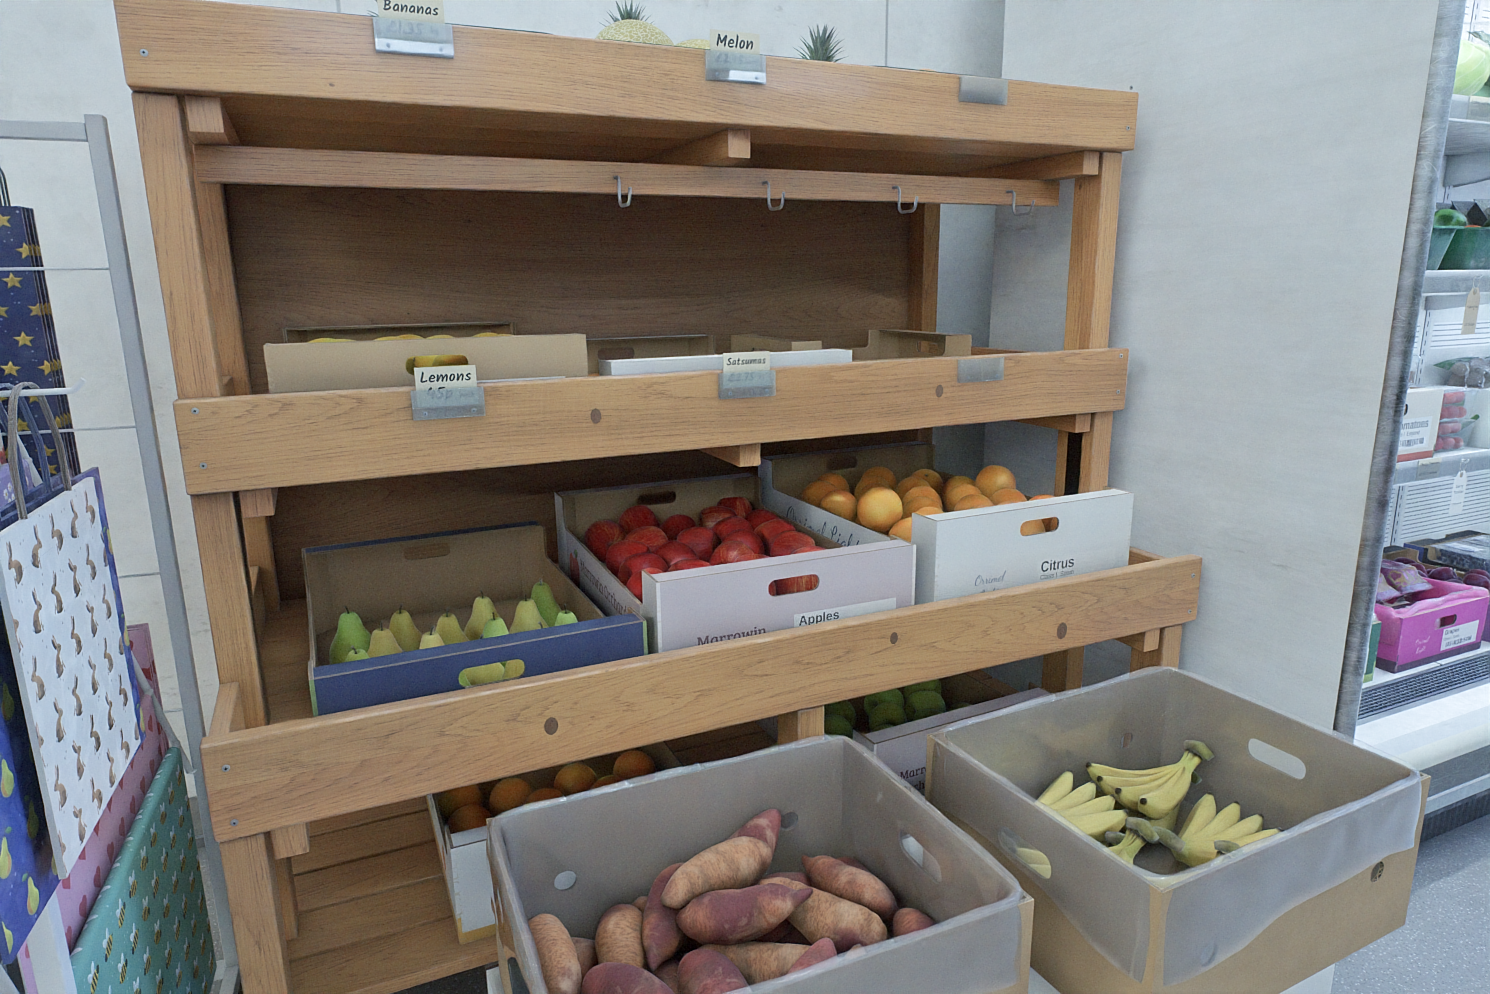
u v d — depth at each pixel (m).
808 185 1.504
